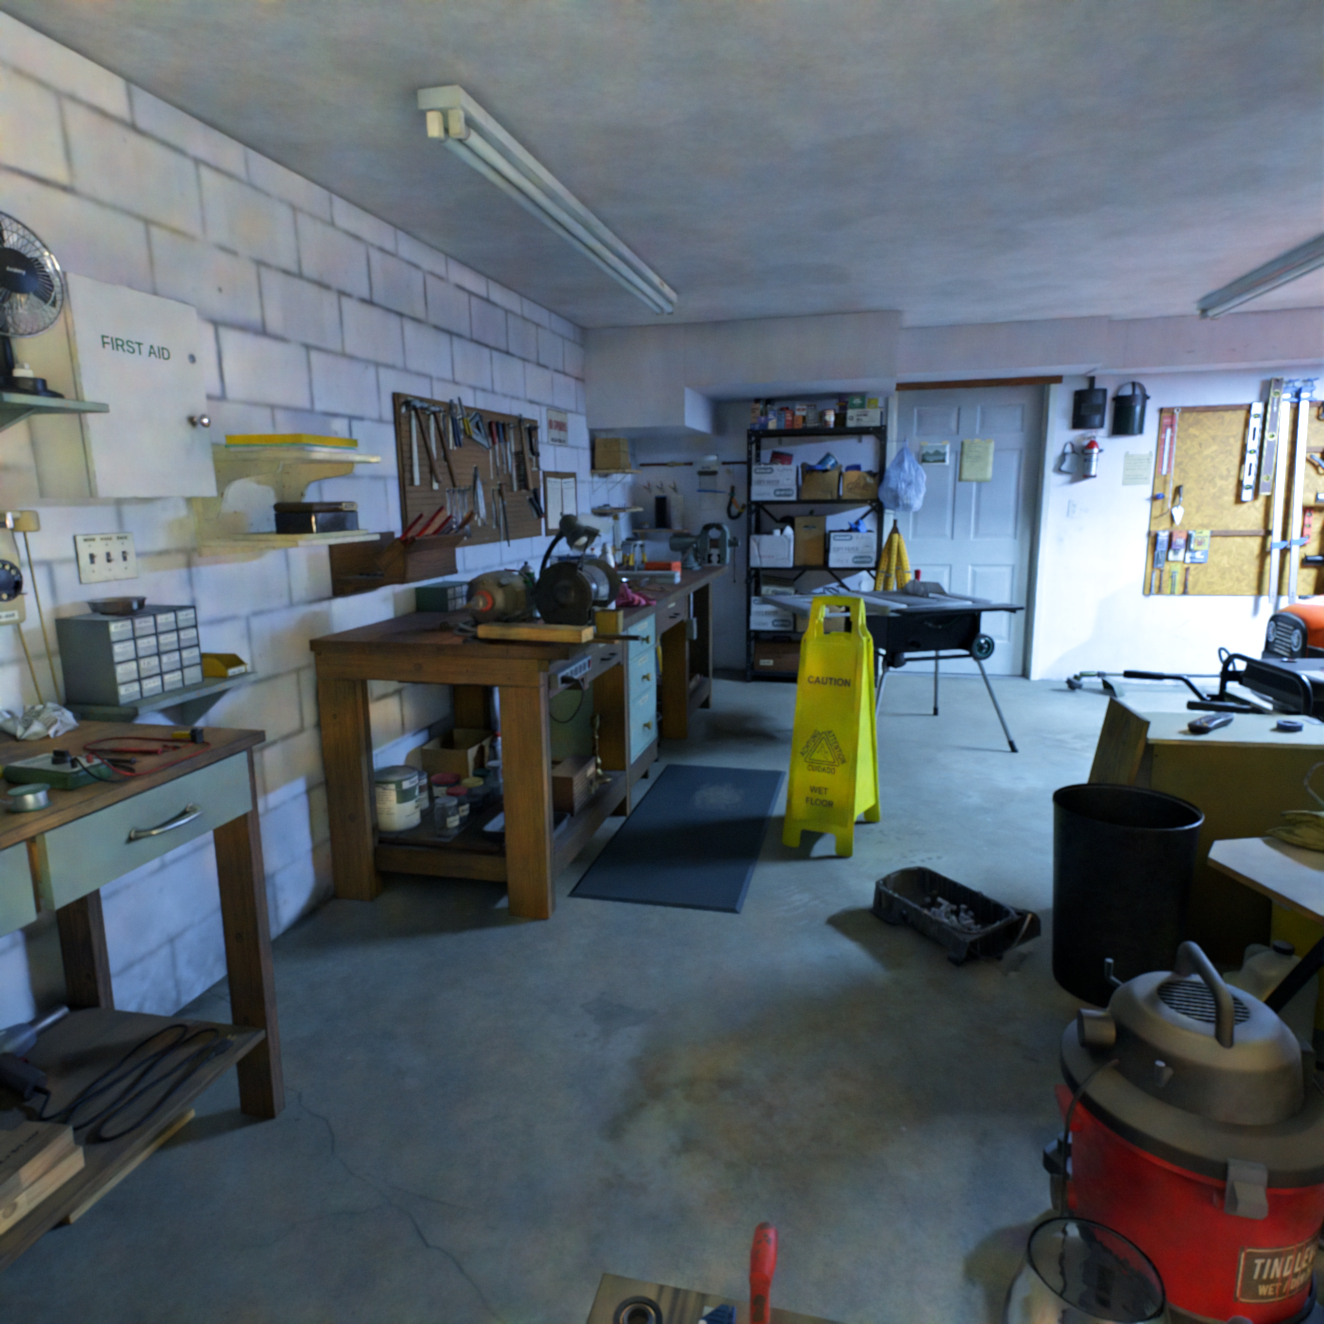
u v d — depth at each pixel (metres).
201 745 1.766
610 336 5.432
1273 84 2.307
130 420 2.028
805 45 2.029
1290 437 5.706
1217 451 5.811
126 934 2.250
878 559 5.989
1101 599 6.140
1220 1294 1.371
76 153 2.060
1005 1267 1.604
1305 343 5.322
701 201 3.086
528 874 2.870
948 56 2.097
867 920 2.854
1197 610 6.016
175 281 2.341
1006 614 6.397
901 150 2.660
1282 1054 1.368
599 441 5.621
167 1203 1.777
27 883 1.379
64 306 1.812
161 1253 1.664
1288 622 4.397
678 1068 2.142
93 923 2.031
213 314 2.471
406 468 3.429
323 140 2.538
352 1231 1.697
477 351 4.055
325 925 2.876
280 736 2.791
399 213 3.187
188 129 2.377
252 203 2.613
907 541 6.458
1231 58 2.158
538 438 4.735
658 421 5.457
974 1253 1.632
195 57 2.070
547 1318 1.515
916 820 3.701
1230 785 2.500
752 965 2.594
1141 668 6.161
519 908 2.901
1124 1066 1.450
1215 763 2.496
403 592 3.481
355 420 3.135
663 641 4.872
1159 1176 1.374
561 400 5.128
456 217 3.236
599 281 4.228
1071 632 6.223
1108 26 1.987
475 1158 1.869
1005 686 6.144
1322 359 5.392
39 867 1.433
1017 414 6.142
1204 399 5.785
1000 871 3.207
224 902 1.923
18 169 1.929
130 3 1.853
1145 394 5.802
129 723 1.946
